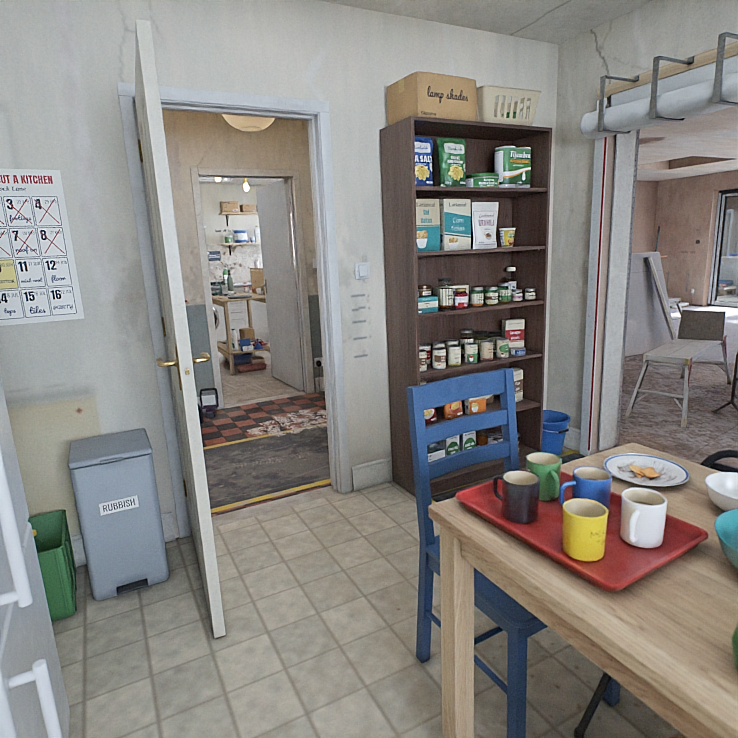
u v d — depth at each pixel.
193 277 4.435
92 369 2.297
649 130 5.343
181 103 2.280
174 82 2.246
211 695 1.665
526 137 2.979
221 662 1.797
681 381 4.968
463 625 1.284
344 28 2.540
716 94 2.163
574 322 3.338
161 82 2.223
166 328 2.304
